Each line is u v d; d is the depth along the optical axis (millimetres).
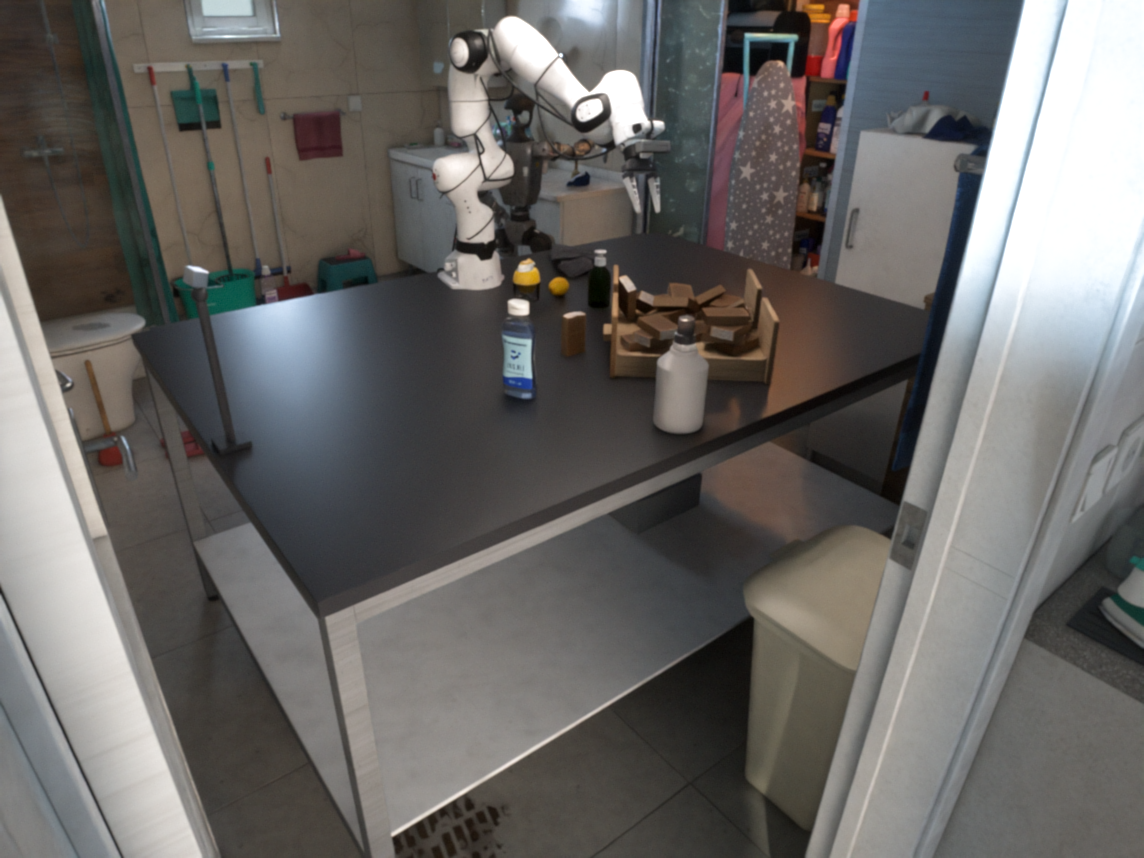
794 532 2306
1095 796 997
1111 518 1111
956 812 1191
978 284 814
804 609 1476
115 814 435
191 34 4186
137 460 3096
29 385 327
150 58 4053
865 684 1101
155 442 3232
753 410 1600
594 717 1970
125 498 2846
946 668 982
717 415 1578
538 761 1848
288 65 4499
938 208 2375
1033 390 799
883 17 2672
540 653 1851
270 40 4359
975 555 906
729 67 3693
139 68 4032
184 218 4469
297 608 1981
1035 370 792
